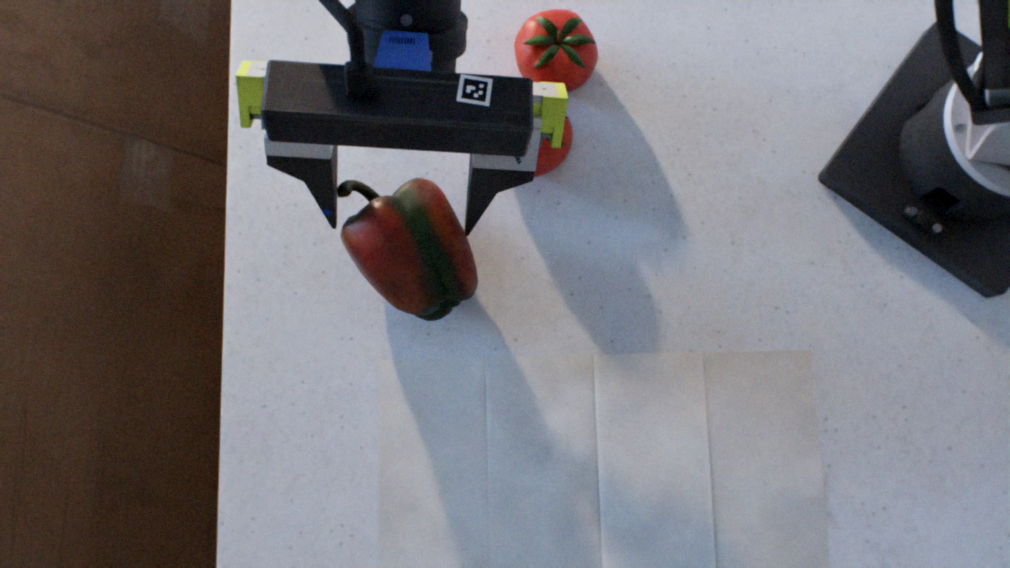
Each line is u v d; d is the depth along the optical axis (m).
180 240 0.723
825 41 0.593
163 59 0.713
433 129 0.380
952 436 0.550
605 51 0.597
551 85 0.483
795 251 0.571
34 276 0.615
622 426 0.556
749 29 0.596
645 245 0.575
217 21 0.760
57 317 0.630
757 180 0.580
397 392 0.564
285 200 0.587
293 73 0.377
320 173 0.486
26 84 0.610
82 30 0.650
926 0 0.596
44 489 0.617
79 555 0.640
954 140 0.496
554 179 0.584
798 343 0.562
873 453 0.550
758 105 0.588
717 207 0.577
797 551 0.541
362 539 0.550
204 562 0.739
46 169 0.622
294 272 0.579
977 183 0.500
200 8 0.745
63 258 0.634
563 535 0.547
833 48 0.593
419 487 0.554
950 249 0.553
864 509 0.544
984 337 0.559
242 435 0.563
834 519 0.544
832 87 0.588
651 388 0.560
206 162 0.747
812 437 0.552
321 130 0.381
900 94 0.570
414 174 0.587
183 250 0.725
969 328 0.560
